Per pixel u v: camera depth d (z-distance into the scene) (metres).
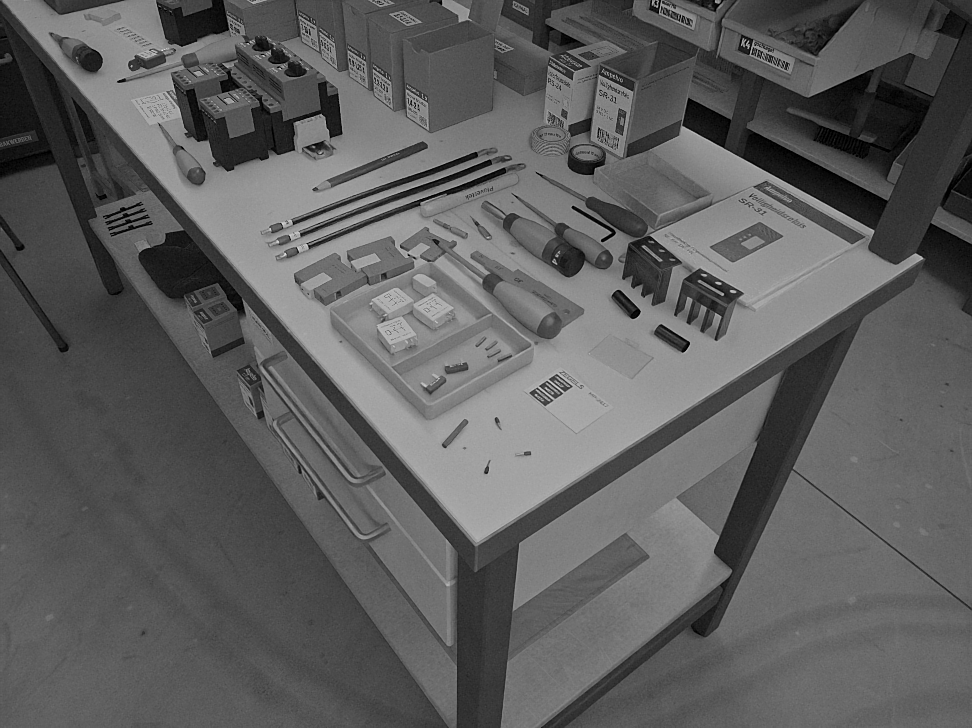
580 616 1.316
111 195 2.582
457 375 0.779
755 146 2.904
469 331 0.809
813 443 1.919
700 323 0.846
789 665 1.528
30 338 2.106
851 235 0.947
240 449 1.863
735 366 0.802
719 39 0.777
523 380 0.781
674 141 1.114
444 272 0.861
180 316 1.807
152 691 1.463
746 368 0.800
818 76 0.706
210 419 1.925
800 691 1.493
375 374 0.782
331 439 0.983
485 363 0.792
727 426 1.097
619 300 0.854
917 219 0.882
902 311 2.272
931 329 2.221
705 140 1.118
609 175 1.037
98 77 1.206
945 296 2.325
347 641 1.539
